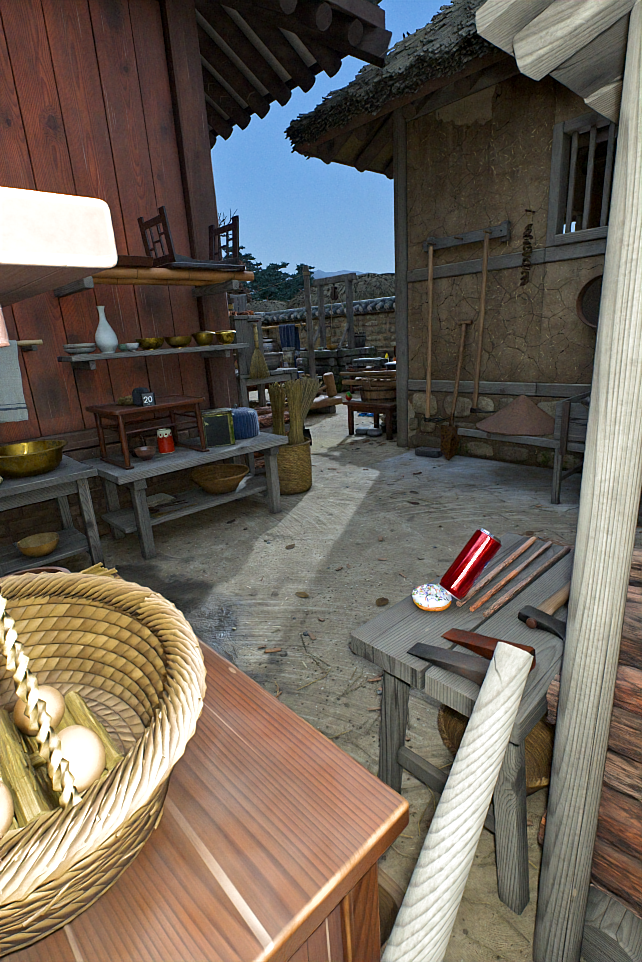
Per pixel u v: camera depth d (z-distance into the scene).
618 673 0.658
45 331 2.452
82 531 2.675
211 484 2.725
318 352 8.602
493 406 3.634
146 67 2.556
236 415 2.806
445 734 1.106
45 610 0.515
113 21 2.416
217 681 0.531
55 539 2.192
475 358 3.667
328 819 0.372
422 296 3.866
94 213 0.179
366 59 3.202
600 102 0.690
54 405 2.538
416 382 4.086
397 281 3.967
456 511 2.773
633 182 0.454
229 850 0.354
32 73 2.237
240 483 2.993
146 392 2.377
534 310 3.276
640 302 0.476
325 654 1.612
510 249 3.293
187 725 0.313
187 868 0.344
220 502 2.713
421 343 3.977
